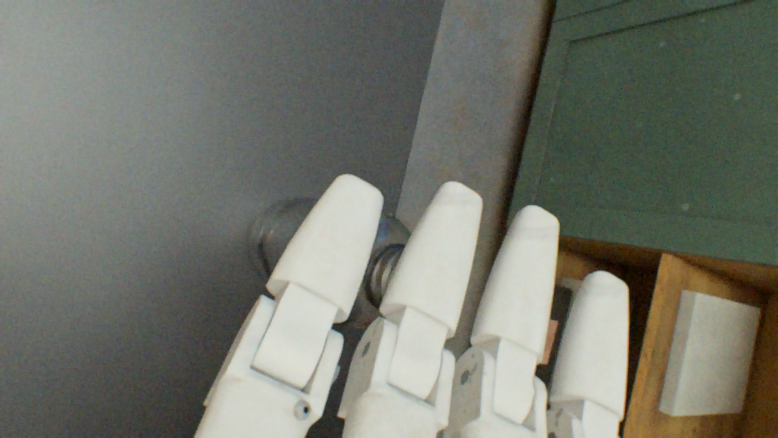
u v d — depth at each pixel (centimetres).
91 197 17.7
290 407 6.7
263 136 20.9
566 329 10.9
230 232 20.5
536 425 8.8
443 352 8.7
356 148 23.3
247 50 20.3
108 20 17.6
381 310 9.4
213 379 20.5
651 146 93.1
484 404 8.5
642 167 93.6
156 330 19.2
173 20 18.8
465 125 120.9
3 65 16.1
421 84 25.0
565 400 10.1
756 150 78.2
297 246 8.2
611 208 96.7
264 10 20.6
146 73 18.4
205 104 19.6
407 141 24.8
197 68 19.4
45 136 16.9
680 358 87.5
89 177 17.7
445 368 8.5
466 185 122.3
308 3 21.6
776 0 81.0
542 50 133.0
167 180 19.1
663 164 90.3
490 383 8.8
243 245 20.8
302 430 6.8
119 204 18.2
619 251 104.6
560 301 117.7
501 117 127.0
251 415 6.4
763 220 75.0
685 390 88.1
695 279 92.3
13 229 16.6
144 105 18.5
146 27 18.3
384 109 24.0
